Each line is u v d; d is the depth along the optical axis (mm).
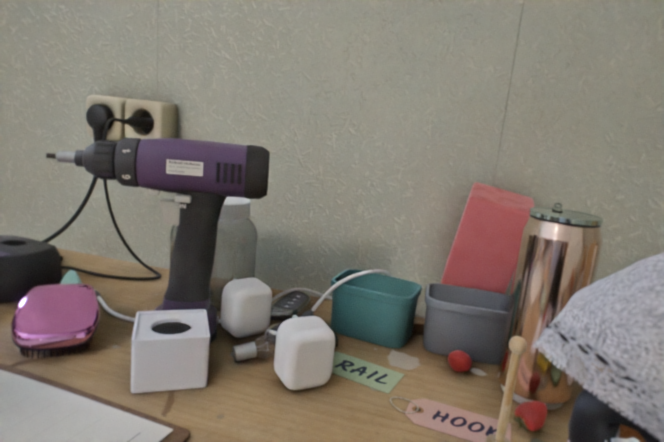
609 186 633
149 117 798
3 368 454
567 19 614
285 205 760
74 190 863
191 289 522
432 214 700
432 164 688
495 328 547
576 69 621
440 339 564
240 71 742
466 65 654
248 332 557
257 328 564
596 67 614
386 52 679
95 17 793
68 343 480
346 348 561
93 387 441
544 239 447
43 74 838
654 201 623
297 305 636
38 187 883
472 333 553
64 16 808
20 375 445
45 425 380
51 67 832
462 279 625
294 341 446
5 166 894
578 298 192
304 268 769
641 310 165
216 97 760
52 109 846
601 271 653
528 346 466
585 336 177
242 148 502
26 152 876
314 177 739
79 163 487
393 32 672
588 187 640
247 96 746
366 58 688
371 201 721
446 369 537
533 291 458
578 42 615
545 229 448
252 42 729
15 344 472
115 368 475
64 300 519
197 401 434
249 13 723
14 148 882
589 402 191
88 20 797
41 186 881
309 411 435
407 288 618
